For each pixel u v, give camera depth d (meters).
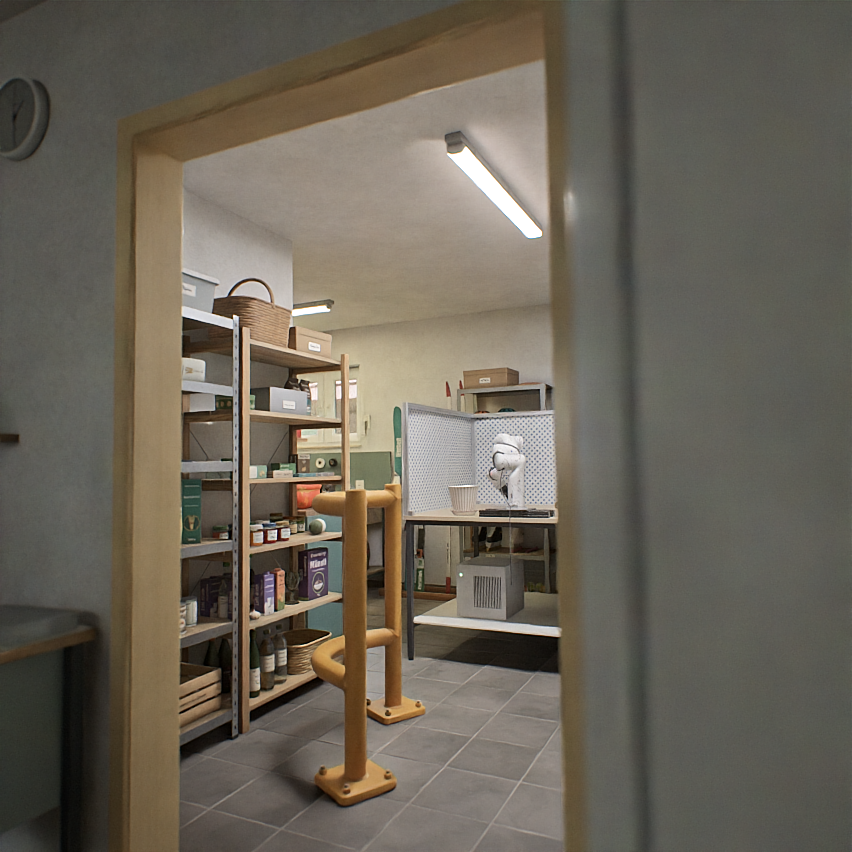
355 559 2.397
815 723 0.471
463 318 6.001
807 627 0.476
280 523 3.280
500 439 3.961
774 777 0.480
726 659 0.497
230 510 3.435
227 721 2.781
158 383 1.764
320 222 3.700
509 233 3.923
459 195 3.358
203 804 2.271
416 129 2.691
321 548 3.630
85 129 1.823
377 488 6.270
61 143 1.865
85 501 1.755
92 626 1.722
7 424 1.914
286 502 3.856
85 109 1.827
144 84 1.728
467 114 2.581
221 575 3.184
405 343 6.250
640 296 0.537
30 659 1.579
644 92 0.542
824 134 0.485
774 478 0.489
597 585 0.543
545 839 2.029
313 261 4.402
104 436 1.735
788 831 0.475
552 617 3.977
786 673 0.480
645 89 0.542
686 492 0.515
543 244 4.129
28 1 1.924
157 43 1.714
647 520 0.527
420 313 5.959
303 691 3.398
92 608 1.725
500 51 1.387
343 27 1.460
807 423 0.481
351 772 2.355
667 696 0.514
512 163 3.009
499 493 4.934
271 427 3.759
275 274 3.844
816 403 0.479
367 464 6.329
